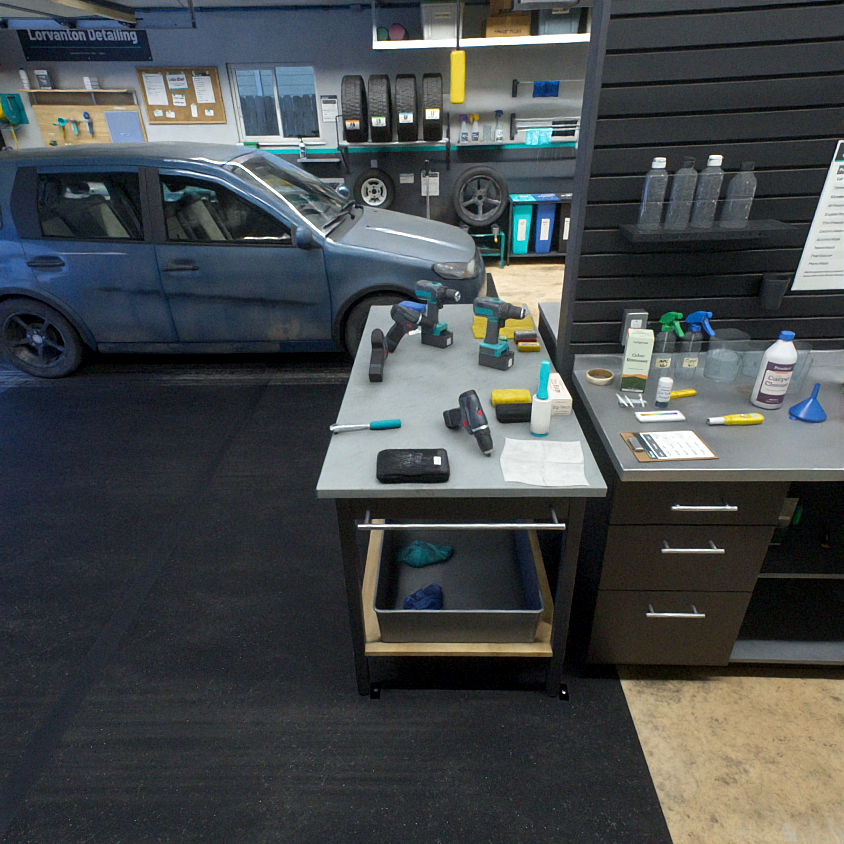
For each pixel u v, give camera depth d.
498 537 2.293
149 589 2.403
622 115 1.683
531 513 1.563
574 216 1.858
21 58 6.266
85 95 6.394
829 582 2.216
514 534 2.300
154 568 2.508
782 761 1.754
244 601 2.329
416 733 1.835
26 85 6.262
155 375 4.264
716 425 1.690
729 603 1.784
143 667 2.078
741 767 1.738
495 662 2.052
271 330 4.009
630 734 1.821
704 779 1.710
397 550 2.241
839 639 1.994
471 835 1.589
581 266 1.882
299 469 3.142
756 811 1.638
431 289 2.224
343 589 2.370
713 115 1.668
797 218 1.800
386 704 1.923
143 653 2.129
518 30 5.478
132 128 6.520
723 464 1.516
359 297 4.199
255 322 3.980
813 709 1.894
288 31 6.069
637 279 1.899
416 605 1.962
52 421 3.685
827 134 1.689
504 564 2.161
